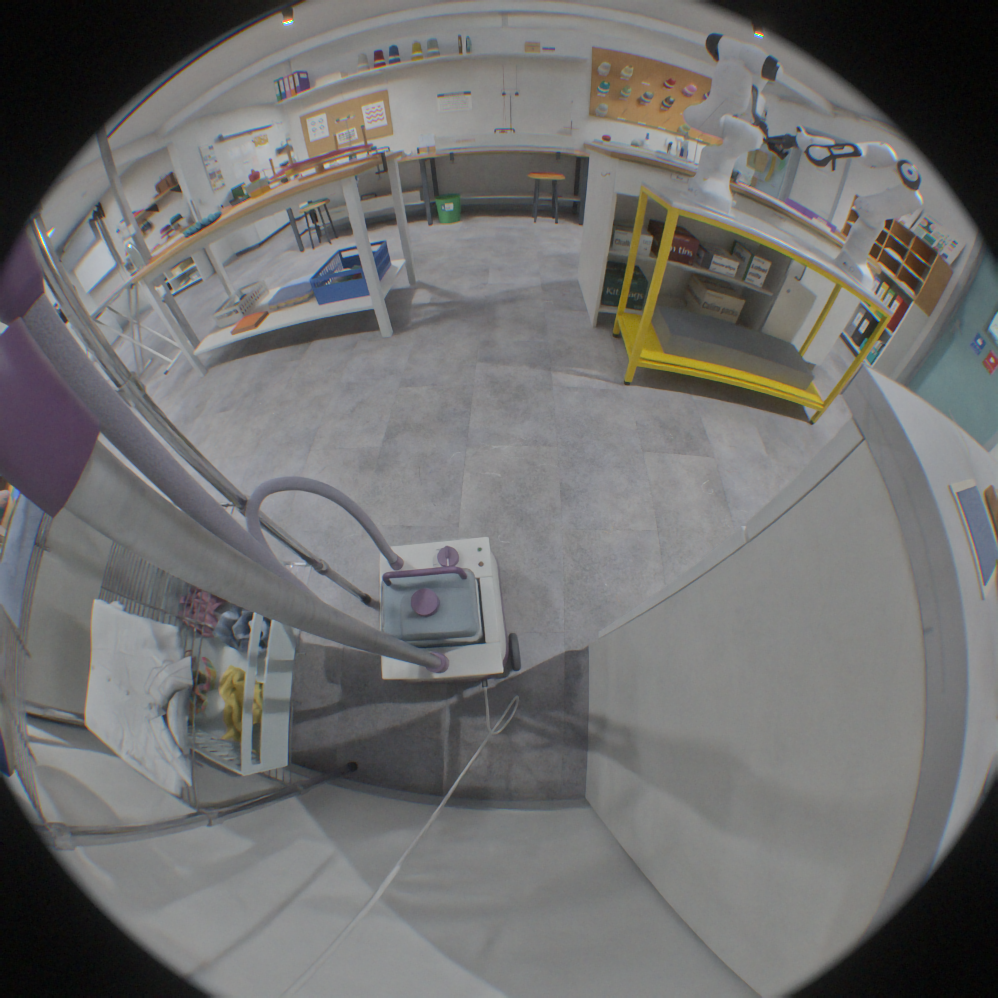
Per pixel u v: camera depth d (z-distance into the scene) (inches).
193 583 4.52
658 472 44.88
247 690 17.60
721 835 7.51
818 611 6.56
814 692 6.01
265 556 10.26
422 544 31.95
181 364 67.17
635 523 41.67
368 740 31.14
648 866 11.61
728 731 9.67
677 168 27.80
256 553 9.78
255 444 49.57
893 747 2.68
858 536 5.32
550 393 51.40
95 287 77.77
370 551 40.85
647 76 37.23
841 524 5.95
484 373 53.71
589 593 38.10
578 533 41.29
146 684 11.95
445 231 89.29
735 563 11.19
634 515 42.14
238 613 23.59
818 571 6.76
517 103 57.95
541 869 14.35
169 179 48.47
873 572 4.72
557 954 5.90
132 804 6.94
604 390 51.72
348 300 56.12
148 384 66.19
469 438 47.79
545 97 54.67
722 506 42.42
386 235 92.20
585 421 48.83
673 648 15.86
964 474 3.12
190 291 104.70
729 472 44.85
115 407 3.95
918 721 2.28
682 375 53.96
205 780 16.13
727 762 9.08
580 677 34.09
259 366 59.87
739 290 54.13
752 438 47.84
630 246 41.70
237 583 5.40
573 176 85.98
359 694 33.44
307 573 39.65
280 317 56.44
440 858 15.46
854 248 20.57
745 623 10.12
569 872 13.68
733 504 42.52
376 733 31.55
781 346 45.77
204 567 4.53
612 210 37.94
